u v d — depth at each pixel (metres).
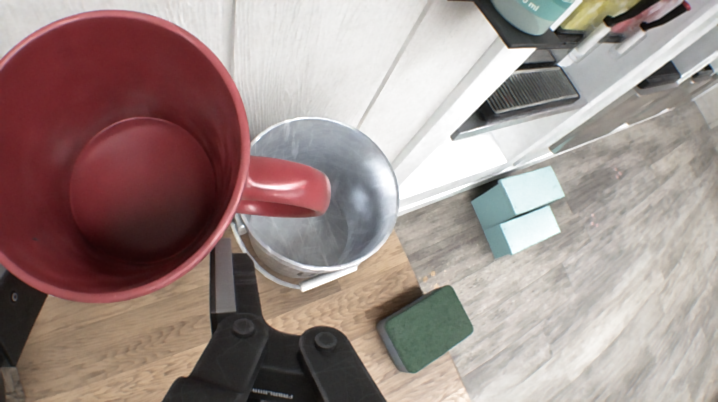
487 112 0.760
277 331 0.087
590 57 0.919
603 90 0.919
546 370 1.426
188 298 0.346
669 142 2.547
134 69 0.114
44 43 0.076
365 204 0.373
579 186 1.894
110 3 0.192
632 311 1.708
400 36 0.373
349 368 0.074
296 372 0.077
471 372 1.332
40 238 0.097
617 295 1.708
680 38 0.697
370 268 0.412
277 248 0.386
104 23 0.083
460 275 1.467
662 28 0.694
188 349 0.328
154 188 0.166
